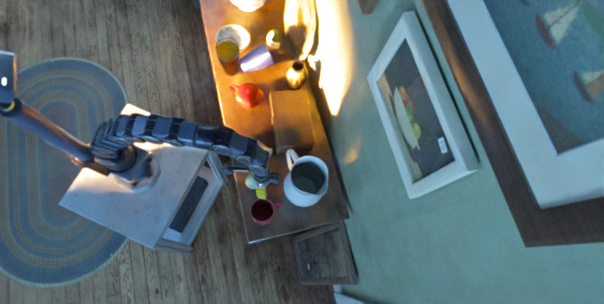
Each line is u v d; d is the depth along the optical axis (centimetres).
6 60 69.9
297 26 140.2
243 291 188.8
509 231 51.6
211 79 226.8
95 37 228.5
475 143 54.9
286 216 126.1
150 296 183.8
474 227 59.6
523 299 51.6
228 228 198.4
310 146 129.6
